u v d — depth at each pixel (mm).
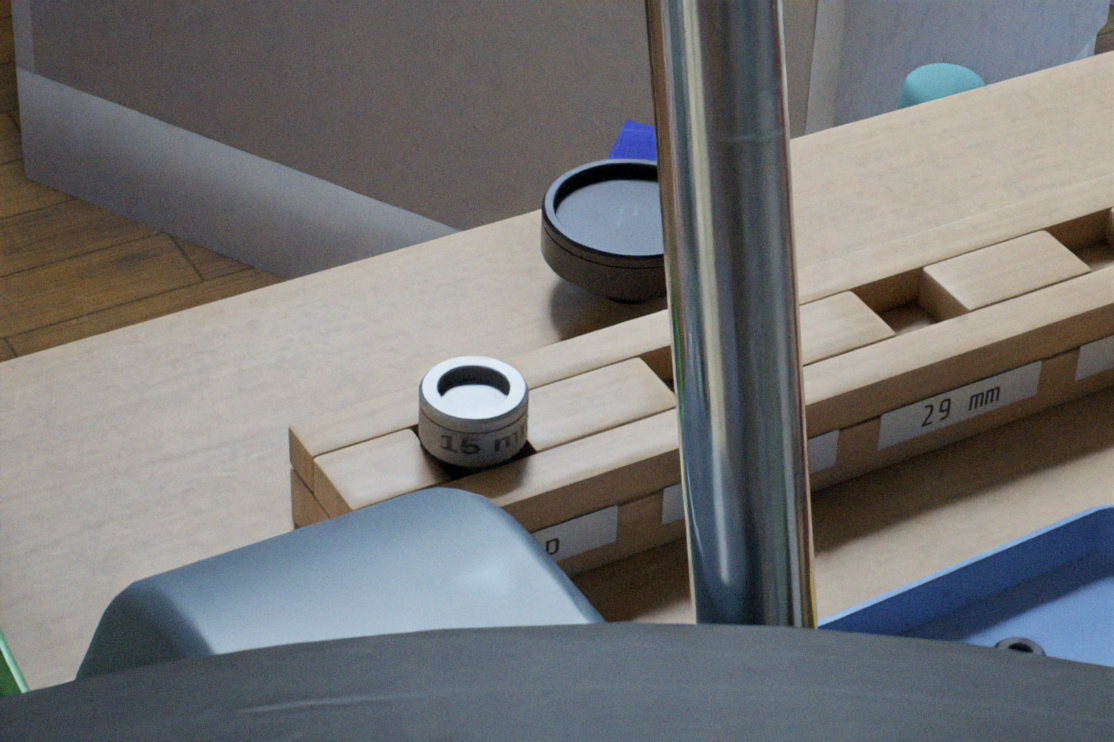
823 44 1957
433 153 2174
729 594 327
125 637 339
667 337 734
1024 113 905
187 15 2221
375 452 685
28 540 692
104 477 716
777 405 318
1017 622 697
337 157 2223
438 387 684
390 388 758
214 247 2342
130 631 336
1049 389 770
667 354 734
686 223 309
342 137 2210
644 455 694
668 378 739
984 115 902
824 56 1962
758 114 304
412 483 676
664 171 309
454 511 346
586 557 699
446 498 350
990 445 761
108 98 2311
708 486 321
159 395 746
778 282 313
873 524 729
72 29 2290
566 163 2118
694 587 331
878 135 886
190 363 759
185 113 2278
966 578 694
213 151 2285
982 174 873
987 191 865
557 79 2081
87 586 681
